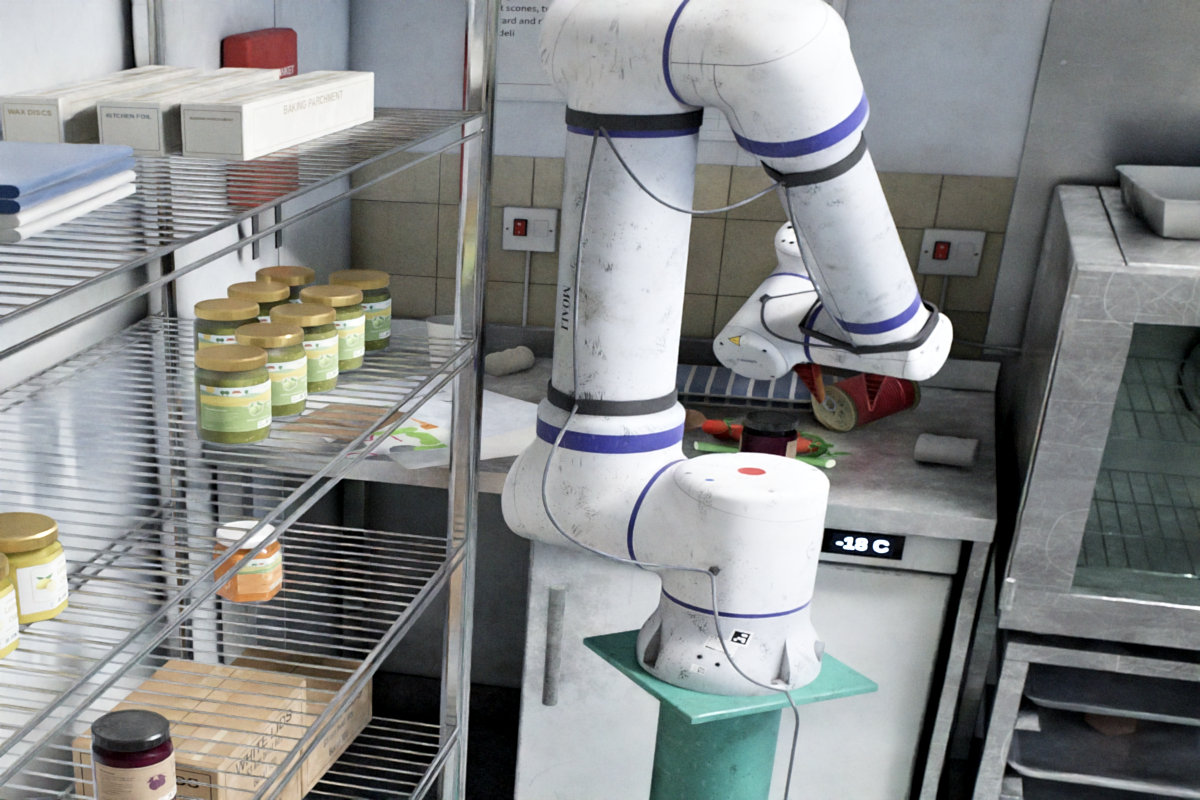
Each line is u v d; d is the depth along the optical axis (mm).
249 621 2584
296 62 2397
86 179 1261
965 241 2580
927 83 2503
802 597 1847
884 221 1825
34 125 1577
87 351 1984
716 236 2699
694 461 1865
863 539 2241
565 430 1868
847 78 1622
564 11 1692
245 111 1510
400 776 3072
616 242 1755
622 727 2491
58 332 1029
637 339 1807
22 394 1903
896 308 1941
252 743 1880
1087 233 2109
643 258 1762
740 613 1831
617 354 1815
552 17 1699
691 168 1745
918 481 2263
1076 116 2460
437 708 3285
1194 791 2263
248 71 1789
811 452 2381
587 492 1889
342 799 2994
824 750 2408
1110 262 1951
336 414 2542
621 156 1711
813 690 1875
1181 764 2370
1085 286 1931
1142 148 2454
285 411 1703
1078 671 2398
